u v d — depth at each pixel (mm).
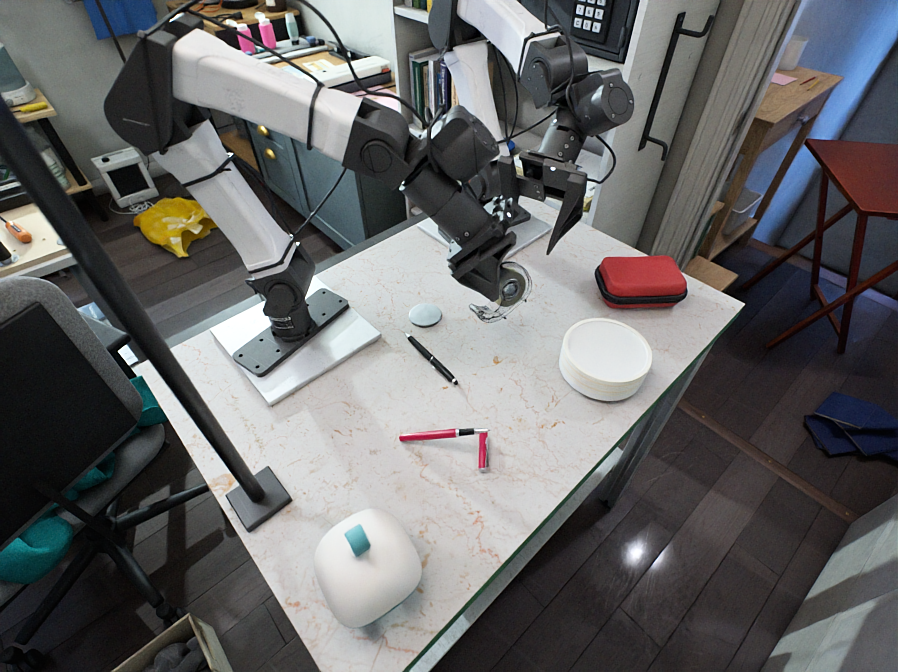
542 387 716
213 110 2871
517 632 1208
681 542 1361
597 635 1203
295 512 584
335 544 469
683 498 1452
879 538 1125
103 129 2561
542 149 660
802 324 1758
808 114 1772
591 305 841
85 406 804
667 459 1543
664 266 827
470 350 768
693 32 932
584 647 1185
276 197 2681
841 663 851
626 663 1162
